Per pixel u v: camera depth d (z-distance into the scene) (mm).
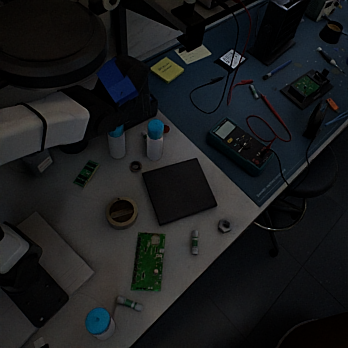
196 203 797
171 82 1023
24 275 561
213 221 797
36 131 412
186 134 923
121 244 730
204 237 771
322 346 1077
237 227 799
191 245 756
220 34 1196
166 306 677
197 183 828
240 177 877
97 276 686
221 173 876
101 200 777
